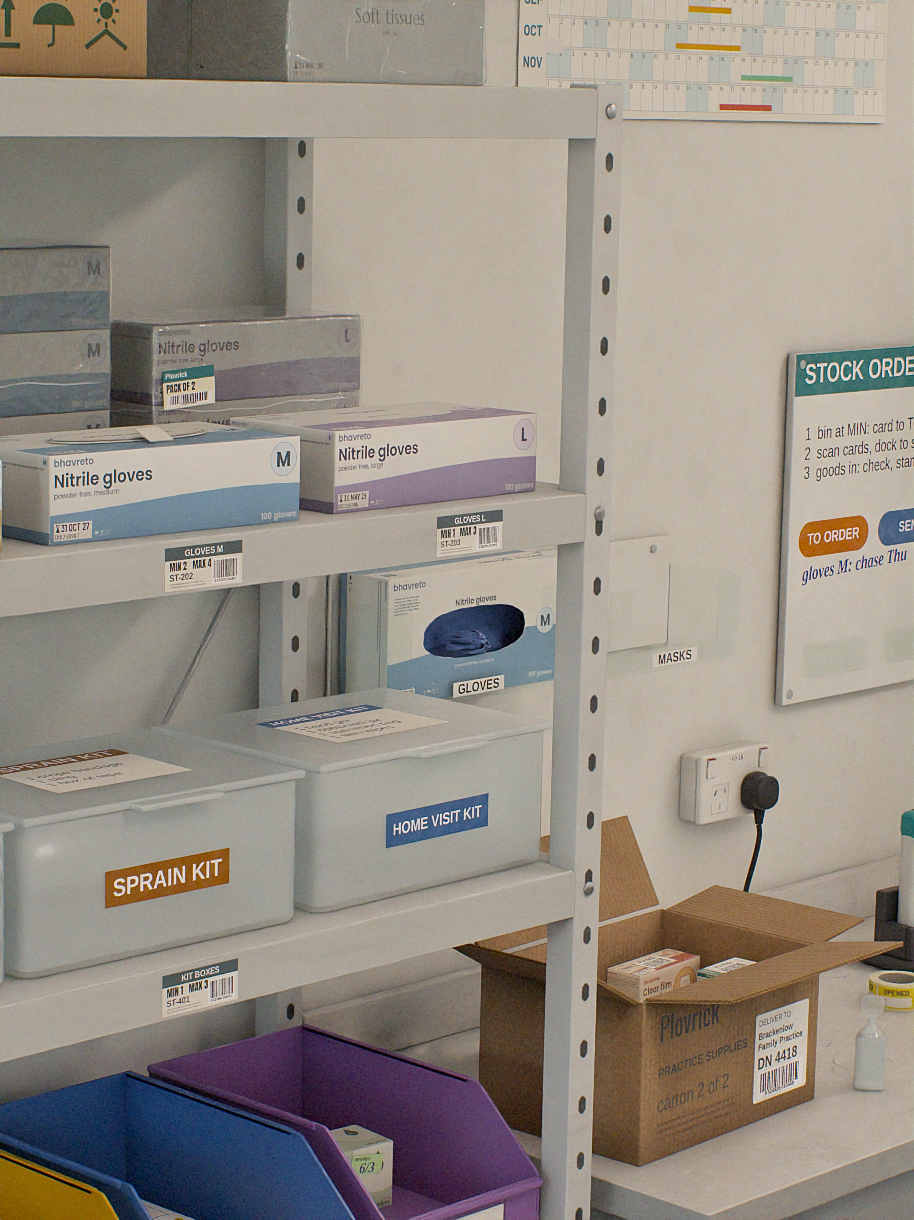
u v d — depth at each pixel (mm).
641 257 3247
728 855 3479
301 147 2826
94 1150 2739
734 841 3484
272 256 2845
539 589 3082
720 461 3381
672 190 3268
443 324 3052
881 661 3613
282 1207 2626
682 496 3343
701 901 3099
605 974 3027
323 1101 2893
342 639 2984
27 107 2146
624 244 3225
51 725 2767
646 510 3304
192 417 2620
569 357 2604
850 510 3534
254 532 2349
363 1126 2858
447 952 3172
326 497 2451
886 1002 3280
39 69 2223
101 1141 2743
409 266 3009
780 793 3532
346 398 2744
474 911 2574
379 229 2974
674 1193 2726
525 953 2930
